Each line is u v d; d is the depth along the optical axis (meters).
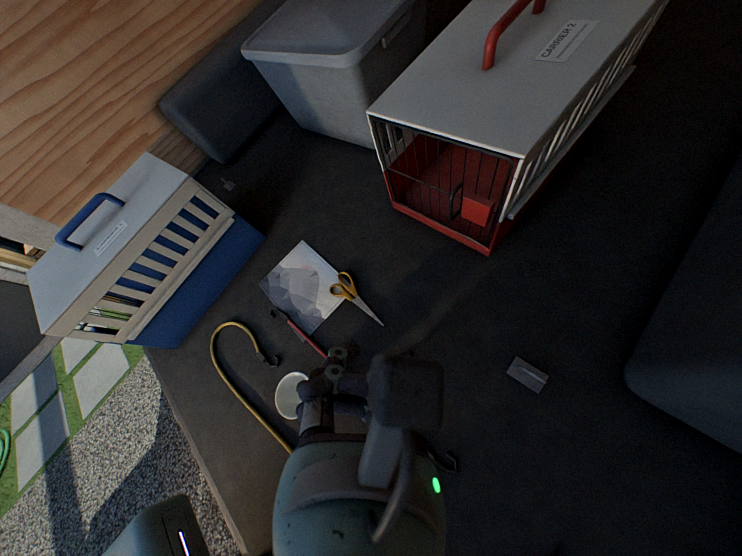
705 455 0.353
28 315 0.943
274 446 0.549
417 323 0.557
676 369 0.303
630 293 0.456
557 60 0.357
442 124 0.380
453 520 0.409
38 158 0.801
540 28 0.396
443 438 0.458
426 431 0.057
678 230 0.471
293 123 1.065
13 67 0.694
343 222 0.748
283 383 0.509
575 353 0.446
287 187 0.902
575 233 0.527
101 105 0.844
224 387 0.650
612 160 0.565
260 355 0.640
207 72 0.887
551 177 0.576
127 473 1.316
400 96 0.440
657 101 0.587
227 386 0.648
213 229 0.679
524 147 0.317
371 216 0.723
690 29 0.636
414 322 0.560
